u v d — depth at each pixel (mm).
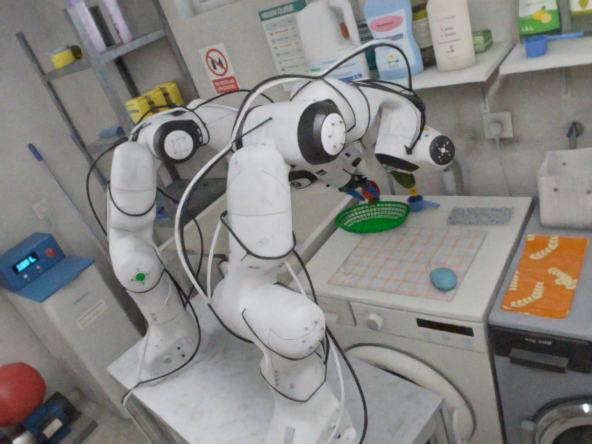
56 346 2388
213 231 2158
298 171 1363
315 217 2021
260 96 1937
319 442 936
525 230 1354
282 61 1778
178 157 1137
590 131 1340
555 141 1409
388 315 1312
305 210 2029
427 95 1547
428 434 985
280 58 1775
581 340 1018
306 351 793
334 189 1902
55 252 2368
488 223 1429
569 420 1107
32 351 2505
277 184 784
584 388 1087
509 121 1441
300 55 1721
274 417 973
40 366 2541
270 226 788
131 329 2435
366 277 1406
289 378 885
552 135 1404
